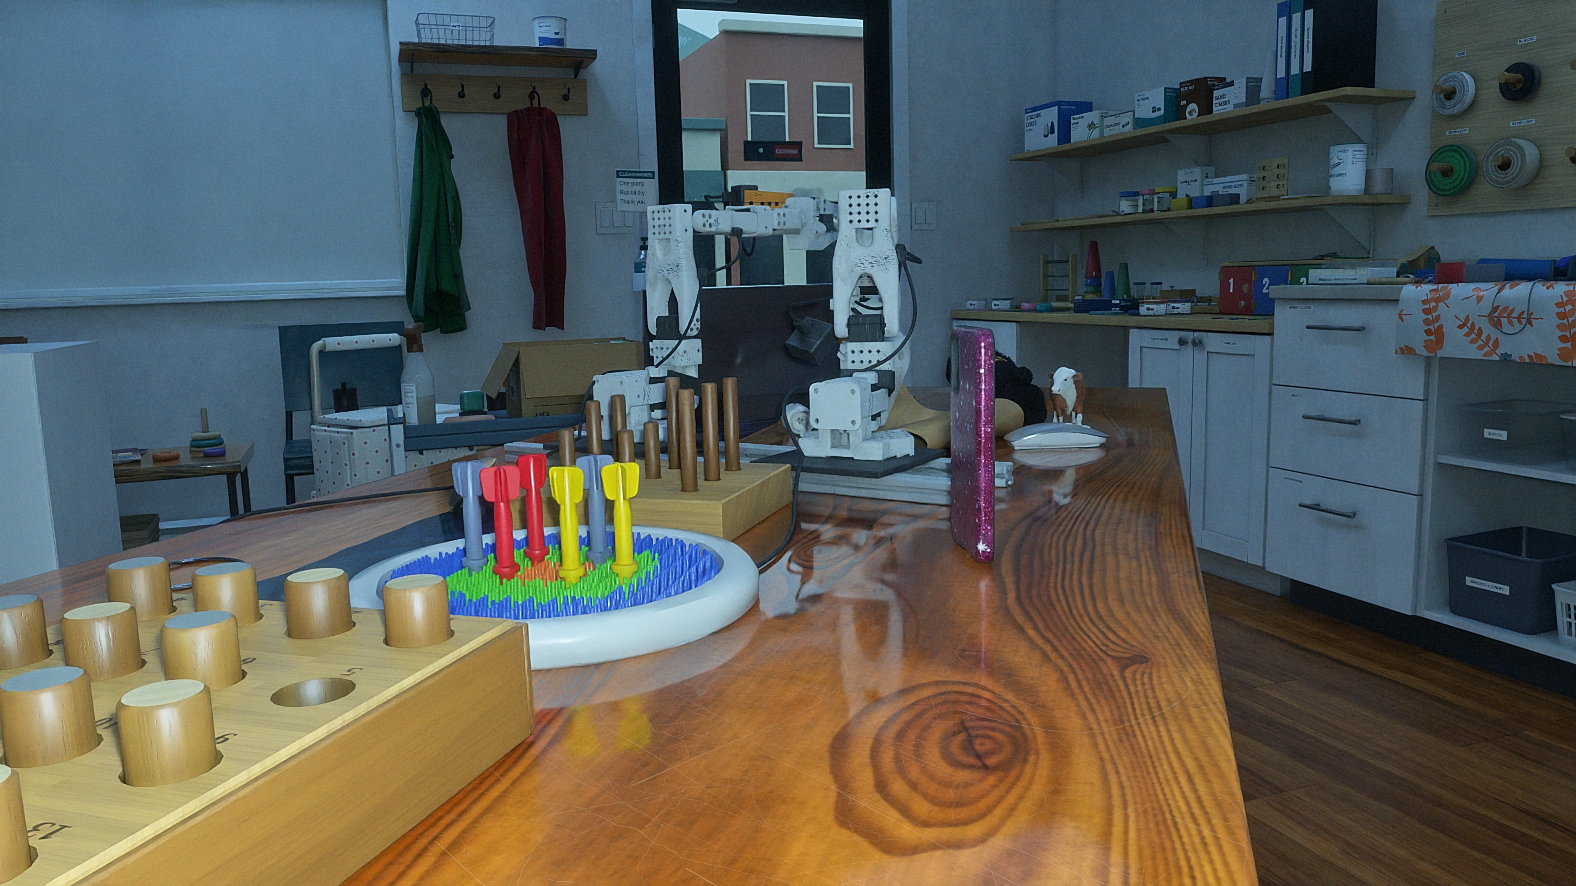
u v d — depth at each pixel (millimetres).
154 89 3704
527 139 3967
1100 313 3802
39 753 329
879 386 1072
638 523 823
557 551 734
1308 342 2905
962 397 754
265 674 404
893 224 1099
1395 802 1954
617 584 636
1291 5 3260
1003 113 4751
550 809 409
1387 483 2707
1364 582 2793
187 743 318
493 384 2407
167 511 3802
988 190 4771
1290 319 2956
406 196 3949
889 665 552
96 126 3657
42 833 287
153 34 3682
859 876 358
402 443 2197
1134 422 1404
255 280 3887
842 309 1078
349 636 447
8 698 326
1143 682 519
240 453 3445
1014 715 485
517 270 4118
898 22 4514
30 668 416
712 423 879
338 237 3965
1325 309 2845
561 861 372
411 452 2707
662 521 817
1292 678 2563
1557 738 2190
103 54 3638
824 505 945
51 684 332
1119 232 4491
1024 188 4833
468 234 4041
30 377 1136
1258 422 3140
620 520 648
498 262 4090
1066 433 1205
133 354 3706
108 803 303
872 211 1059
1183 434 3437
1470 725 2268
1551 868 1720
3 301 3678
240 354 3823
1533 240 2890
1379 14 3273
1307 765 2112
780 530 855
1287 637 2848
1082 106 4494
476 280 4071
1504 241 2966
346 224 3969
